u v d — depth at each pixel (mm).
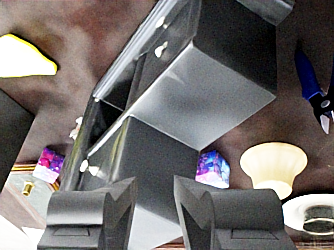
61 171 714
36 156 696
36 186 754
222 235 109
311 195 547
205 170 538
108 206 129
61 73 509
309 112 447
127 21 417
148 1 392
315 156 501
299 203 572
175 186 183
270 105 455
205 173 535
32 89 551
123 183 173
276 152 499
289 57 398
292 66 405
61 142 638
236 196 114
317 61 393
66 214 124
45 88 541
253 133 499
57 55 485
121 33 432
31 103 577
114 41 443
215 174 529
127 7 404
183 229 166
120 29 428
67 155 665
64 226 124
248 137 508
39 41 475
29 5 436
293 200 569
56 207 125
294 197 583
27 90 556
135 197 188
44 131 626
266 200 111
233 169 569
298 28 371
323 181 536
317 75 406
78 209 123
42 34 465
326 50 381
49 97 555
